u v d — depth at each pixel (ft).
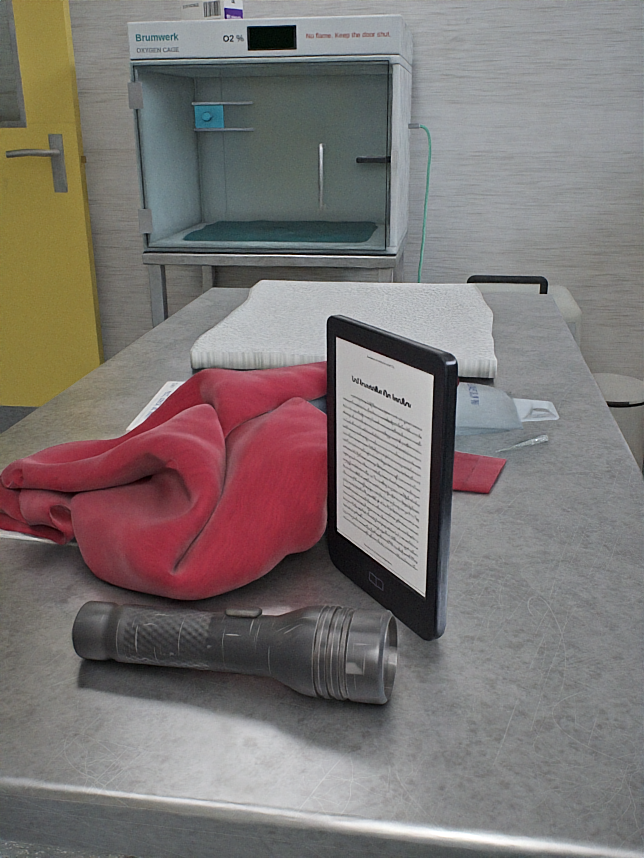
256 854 1.167
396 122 6.651
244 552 1.633
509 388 2.907
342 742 1.270
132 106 6.860
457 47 7.949
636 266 8.367
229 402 1.895
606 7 7.653
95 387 2.967
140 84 6.792
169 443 1.735
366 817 1.135
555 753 1.244
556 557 1.794
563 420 2.597
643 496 2.076
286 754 1.248
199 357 3.111
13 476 1.906
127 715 1.333
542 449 2.374
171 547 1.604
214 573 1.602
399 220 7.163
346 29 6.479
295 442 1.741
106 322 9.424
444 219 8.495
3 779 1.209
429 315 3.779
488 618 1.579
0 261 8.416
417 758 1.237
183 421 1.823
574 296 8.556
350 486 1.648
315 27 6.508
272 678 1.417
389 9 7.928
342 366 1.592
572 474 2.207
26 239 8.308
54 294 8.466
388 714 1.329
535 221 8.369
